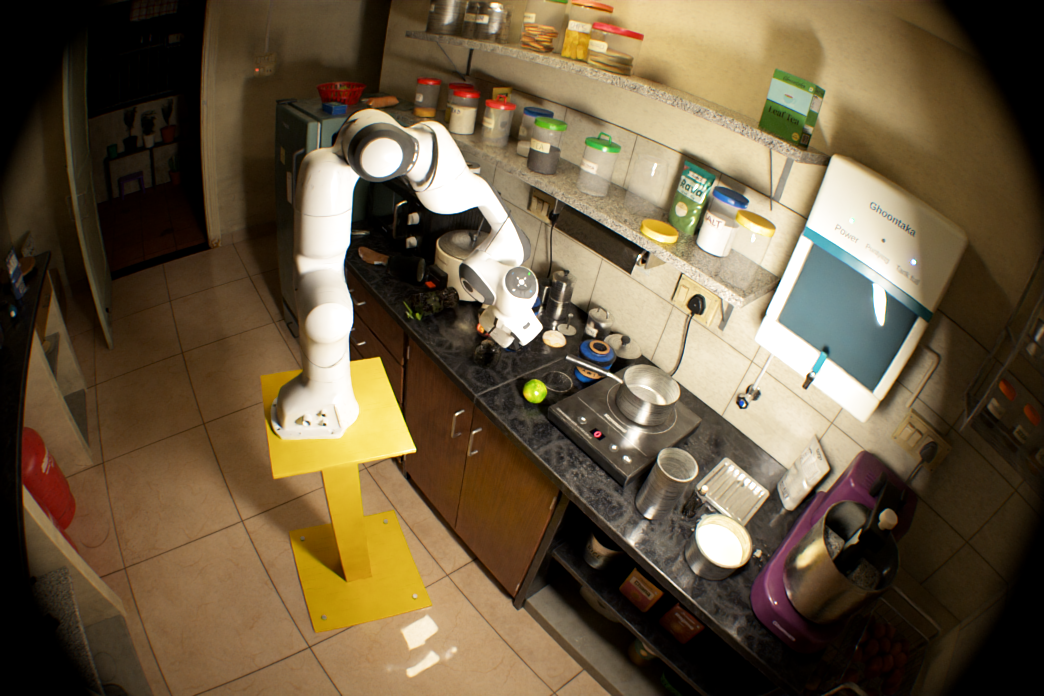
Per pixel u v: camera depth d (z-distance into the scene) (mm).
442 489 1778
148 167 3894
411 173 852
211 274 2976
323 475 1215
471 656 1503
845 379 933
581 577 1366
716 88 1136
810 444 1166
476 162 1965
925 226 696
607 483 1181
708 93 1160
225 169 2958
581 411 1276
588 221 1376
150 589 1323
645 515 1107
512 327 1140
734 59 1060
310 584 1573
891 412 1015
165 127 3753
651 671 1462
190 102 3836
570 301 1812
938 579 928
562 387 1433
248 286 2943
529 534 1410
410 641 1504
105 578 1262
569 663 1534
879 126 840
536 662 1522
